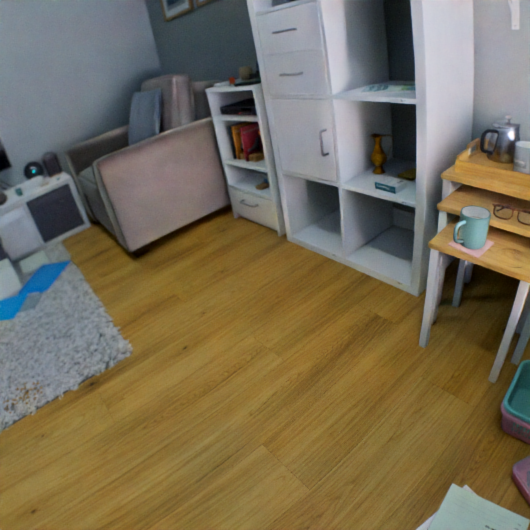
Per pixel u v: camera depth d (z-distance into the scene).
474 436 0.841
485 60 1.064
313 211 1.893
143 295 1.702
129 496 0.877
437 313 1.256
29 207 2.267
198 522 0.797
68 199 2.429
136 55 2.702
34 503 0.868
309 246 1.769
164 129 2.186
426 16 0.838
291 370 1.178
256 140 1.906
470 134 1.224
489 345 1.079
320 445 0.931
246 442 0.980
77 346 1.442
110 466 0.964
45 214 2.357
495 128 0.985
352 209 1.514
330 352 1.211
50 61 2.317
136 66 2.739
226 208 2.382
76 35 2.355
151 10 2.552
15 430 1.109
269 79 1.426
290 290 1.538
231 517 0.799
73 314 1.646
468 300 1.275
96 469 0.958
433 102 0.986
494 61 1.041
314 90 1.276
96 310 1.636
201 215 2.158
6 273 1.868
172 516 0.818
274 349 1.272
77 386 1.258
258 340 1.324
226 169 2.064
